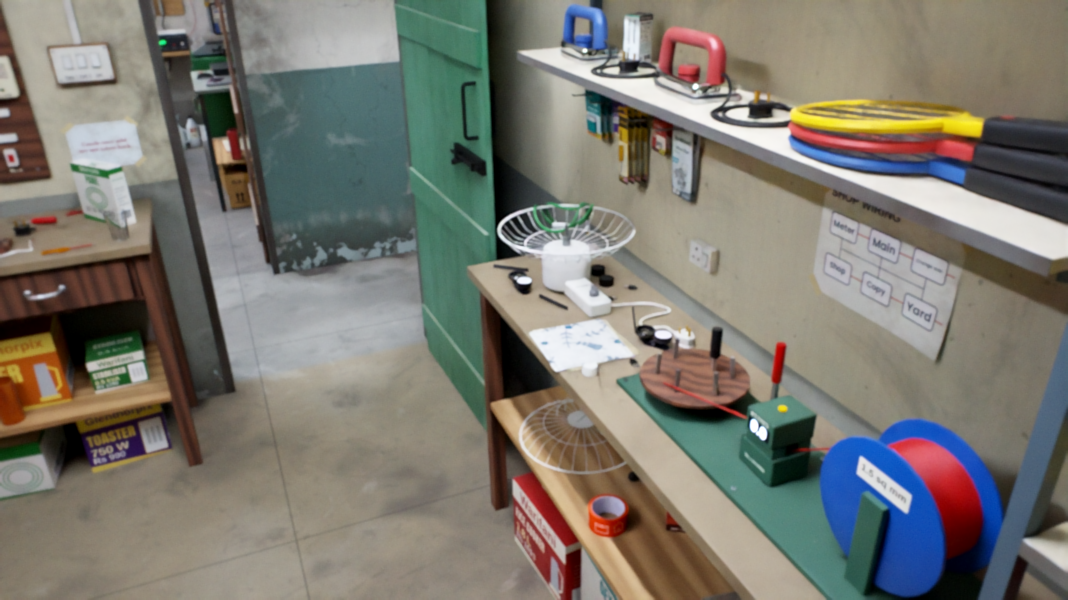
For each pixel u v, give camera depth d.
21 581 2.328
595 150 2.233
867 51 1.272
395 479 2.714
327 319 3.783
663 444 1.471
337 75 3.969
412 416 3.049
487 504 2.593
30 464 2.634
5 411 2.492
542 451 2.157
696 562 1.784
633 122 1.907
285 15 3.765
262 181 4.031
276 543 2.450
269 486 2.693
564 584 2.146
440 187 2.826
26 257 2.327
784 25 1.436
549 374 2.930
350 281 4.165
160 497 2.652
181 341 3.005
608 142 2.151
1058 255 0.806
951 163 1.014
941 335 1.236
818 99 1.393
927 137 1.050
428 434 2.943
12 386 2.487
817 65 1.380
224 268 4.345
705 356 1.638
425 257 3.211
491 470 2.510
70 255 2.335
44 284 2.354
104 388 2.681
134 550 2.433
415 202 3.177
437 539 2.453
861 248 1.362
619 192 2.148
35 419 2.546
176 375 2.637
